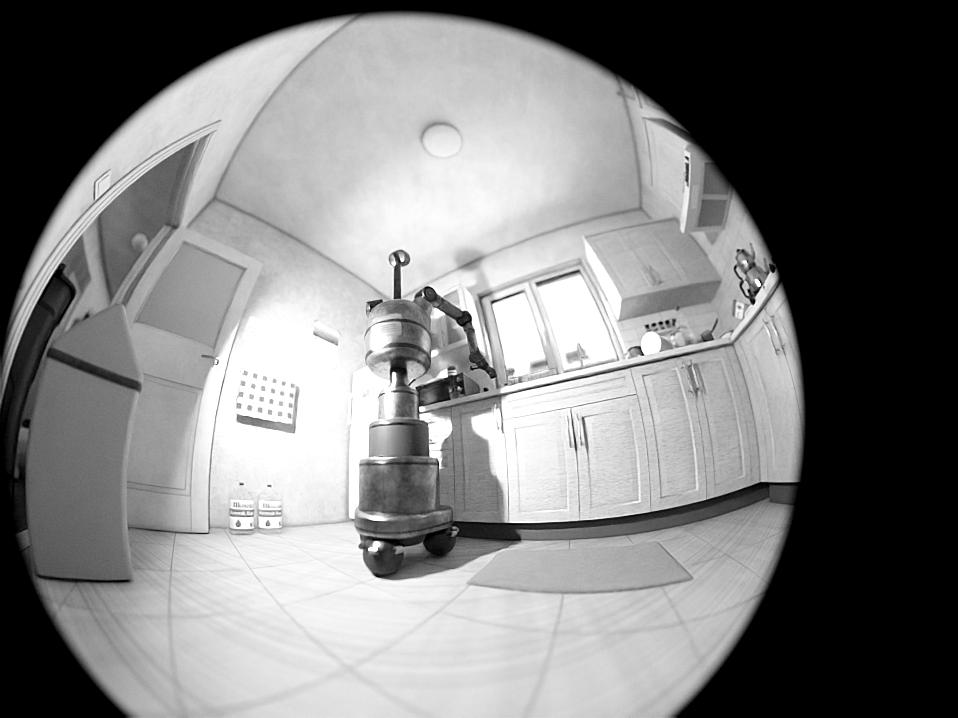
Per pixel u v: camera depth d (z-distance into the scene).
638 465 0.759
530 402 1.216
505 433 1.285
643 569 0.405
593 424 0.960
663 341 0.726
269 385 1.557
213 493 1.180
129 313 0.681
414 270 2.526
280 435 1.652
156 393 0.860
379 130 0.912
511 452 1.241
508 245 2.022
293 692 0.195
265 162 1.000
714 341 0.435
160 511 0.780
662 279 0.791
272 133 0.752
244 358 1.491
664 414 0.689
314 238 1.966
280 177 1.194
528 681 0.206
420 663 0.313
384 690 0.234
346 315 2.381
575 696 0.127
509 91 0.435
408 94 0.596
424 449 1.066
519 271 1.931
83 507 0.202
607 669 0.148
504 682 0.221
